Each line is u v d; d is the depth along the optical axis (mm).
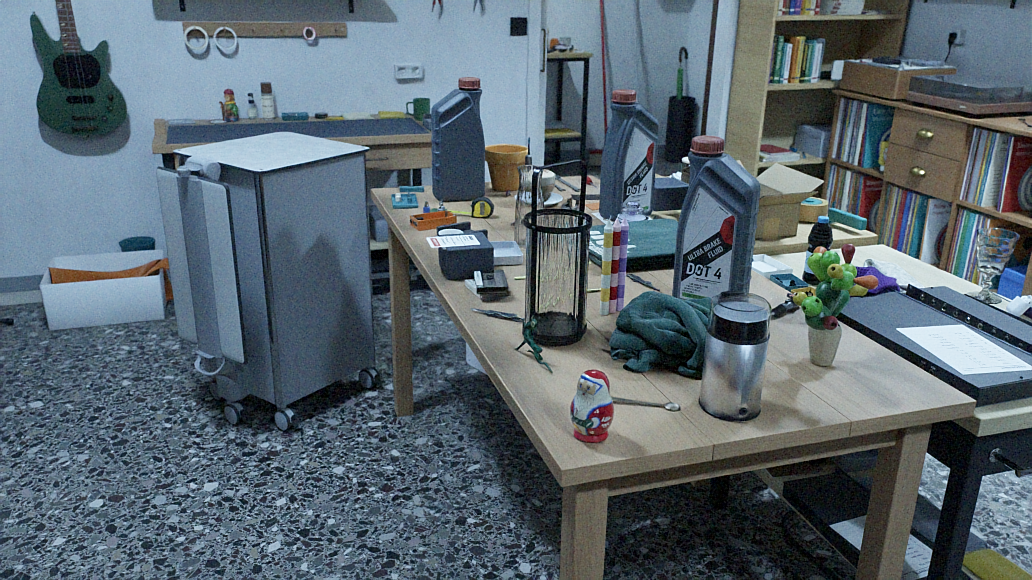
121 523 2423
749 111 4645
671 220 2383
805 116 5006
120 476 2635
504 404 3091
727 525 2461
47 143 3843
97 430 2881
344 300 2975
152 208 4070
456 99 2551
